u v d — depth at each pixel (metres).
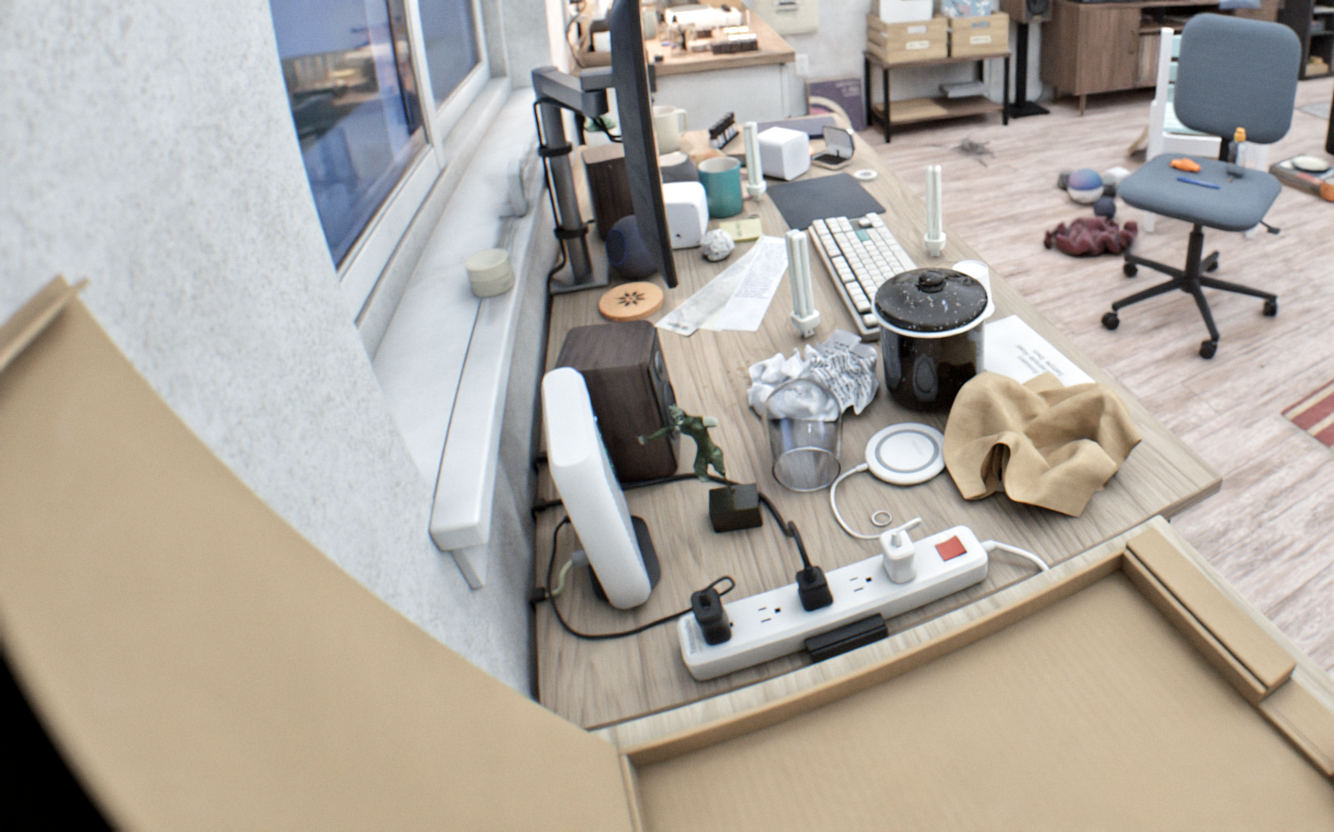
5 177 0.086
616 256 0.995
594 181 1.091
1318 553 1.372
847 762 0.288
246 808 0.073
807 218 1.283
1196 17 2.393
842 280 1.041
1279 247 2.835
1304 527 1.448
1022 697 0.338
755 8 3.584
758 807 0.255
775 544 0.594
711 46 1.863
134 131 0.152
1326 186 3.277
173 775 0.060
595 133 1.472
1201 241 2.285
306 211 0.290
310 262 0.285
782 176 1.437
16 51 0.093
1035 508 0.672
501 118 1.169
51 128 0.108
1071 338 2.192
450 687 0.182
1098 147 3.926
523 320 0.784
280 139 0.270
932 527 0.639
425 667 0.177
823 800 0.265
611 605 0.492
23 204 0.093
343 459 0.270
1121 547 0.431
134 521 0.093
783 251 1.157
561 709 0.386
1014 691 0.341
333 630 0.146
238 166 0.226
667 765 0.266
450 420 0.451
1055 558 0.610
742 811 0.251
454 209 0.799
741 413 0.770
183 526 0.110
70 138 0.117
